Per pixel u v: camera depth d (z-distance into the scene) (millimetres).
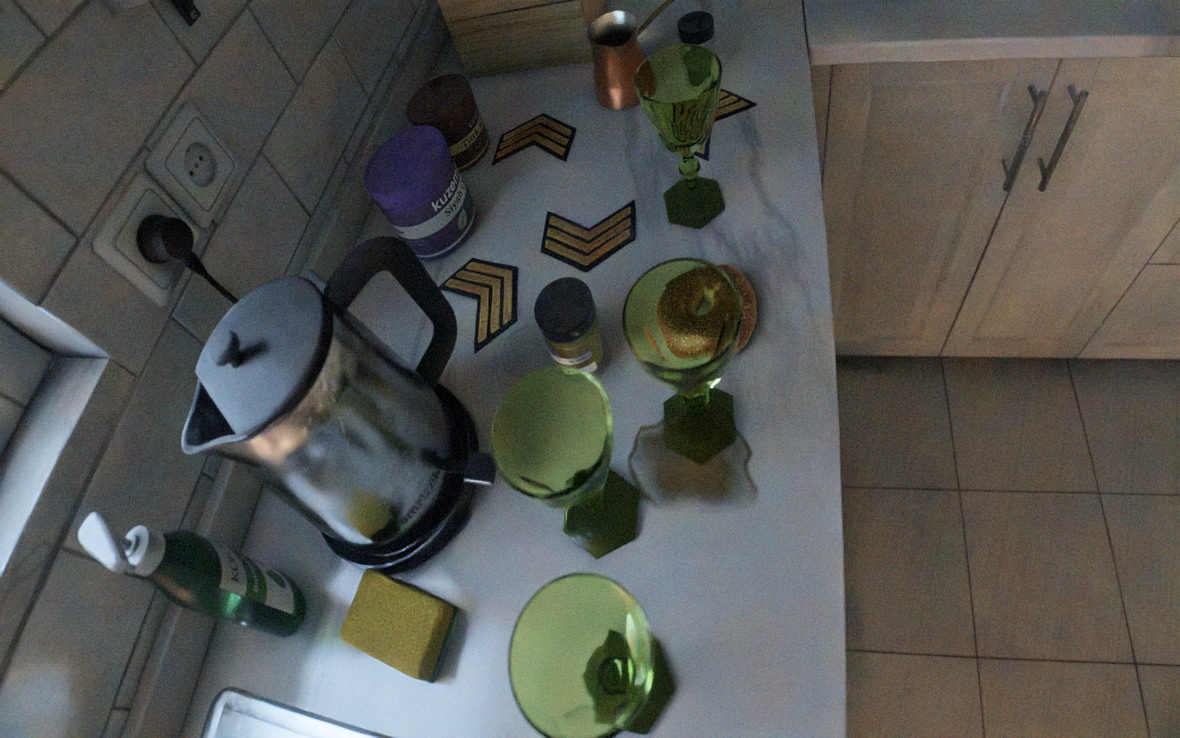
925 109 825
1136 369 1296
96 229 435
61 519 406
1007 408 1334
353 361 404
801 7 789
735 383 533
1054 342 1201
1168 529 1118
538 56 829
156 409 493
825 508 462
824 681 402
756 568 452
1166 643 1023
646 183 680
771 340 546
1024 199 916
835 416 497
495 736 431
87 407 429
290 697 477
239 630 519
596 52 711
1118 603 1080
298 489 406
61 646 401
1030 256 1018
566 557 490
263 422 356
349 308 692
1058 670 1055
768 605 437
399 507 466
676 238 630
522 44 816
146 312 482
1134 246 944
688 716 411
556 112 783
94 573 431
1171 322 1081
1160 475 1173
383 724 452
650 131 723
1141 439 1219
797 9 788
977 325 1200
